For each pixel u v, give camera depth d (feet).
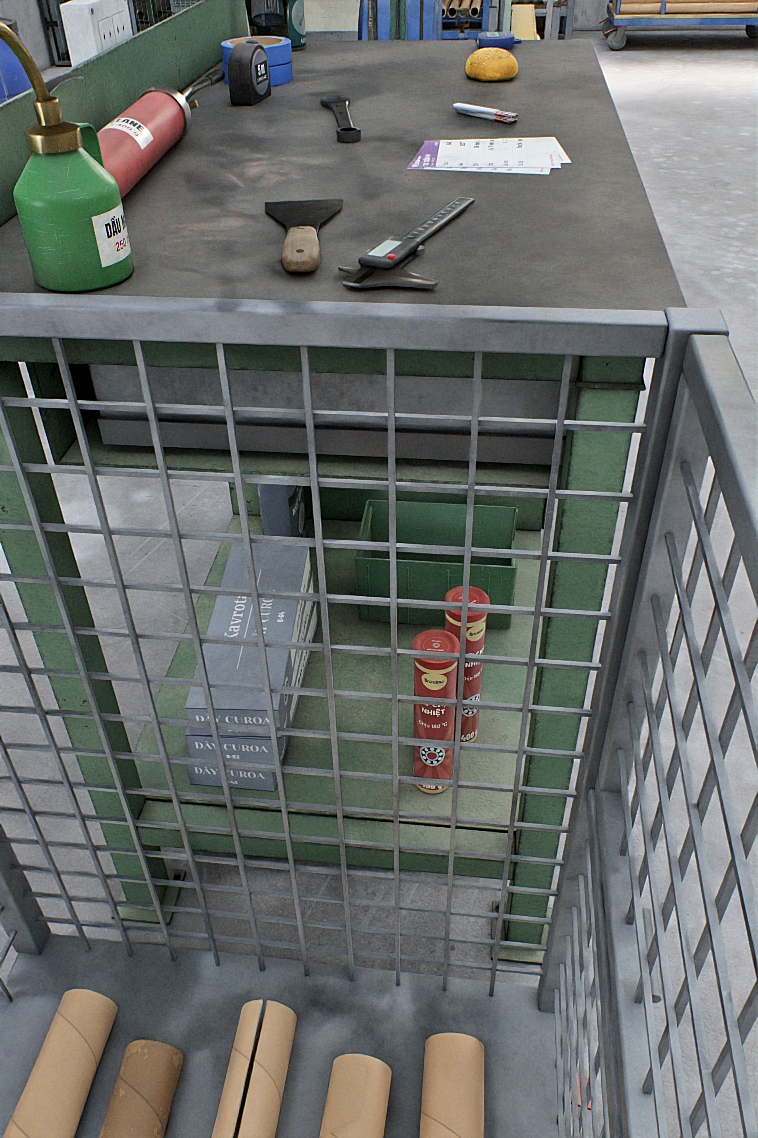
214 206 2.841
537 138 3.385
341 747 3.904
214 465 2.666
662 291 2.234
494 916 2.819
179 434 2.631
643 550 1.820
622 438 2.255
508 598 4.316
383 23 9.240
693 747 4.650
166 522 6.306
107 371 2.552
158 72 3.893
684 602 1.538
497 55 4.150
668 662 1.644
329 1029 3.035
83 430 1.859
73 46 3.383
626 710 1.999
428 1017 3.058
